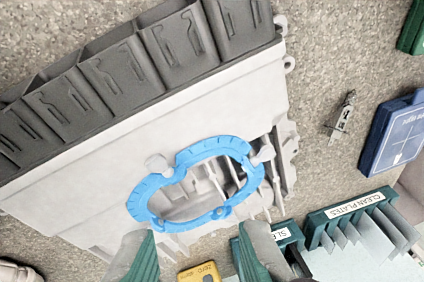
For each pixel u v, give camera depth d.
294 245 0.309
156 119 0.132
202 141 0.147
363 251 0.405
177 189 0.221
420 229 1.490
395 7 0.167
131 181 0.157
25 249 0.232
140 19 0.126
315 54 0.177
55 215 0.158
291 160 0.250
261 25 0.113
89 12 0.124
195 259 0.335
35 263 0.251
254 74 0.130
